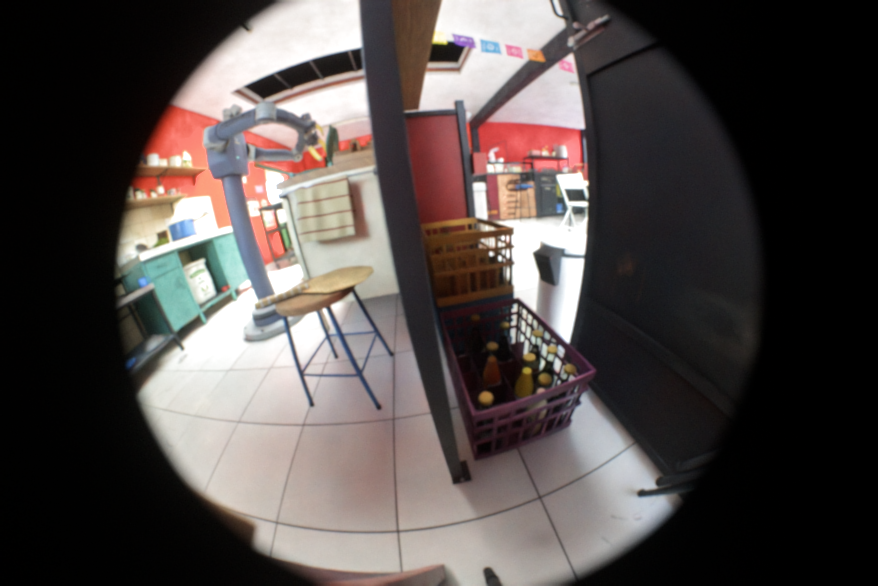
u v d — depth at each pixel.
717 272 0.190
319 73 1.970
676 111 0.178
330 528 0.276
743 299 0.143
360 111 3.322
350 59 1.904
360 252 1.019
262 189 3.065
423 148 0.927
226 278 1.724
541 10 1.010
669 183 0.252
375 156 0.149
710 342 0.206
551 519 0.270
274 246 3.454
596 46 0.247
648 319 0.361
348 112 3.228
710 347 0.206
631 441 0.369
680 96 0.155
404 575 0.098
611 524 0.208
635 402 0.384
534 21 1.198
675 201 0.251
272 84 1.796
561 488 0.333
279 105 2.165
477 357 0.713
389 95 0.131
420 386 0.725
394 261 0.185
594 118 0.372
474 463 0.444
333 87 2.263
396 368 0.824
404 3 0.215
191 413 0.496
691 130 0.168
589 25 0.215
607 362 0.499
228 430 0.481
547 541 0.227
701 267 0.222
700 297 0.229
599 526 0.216
